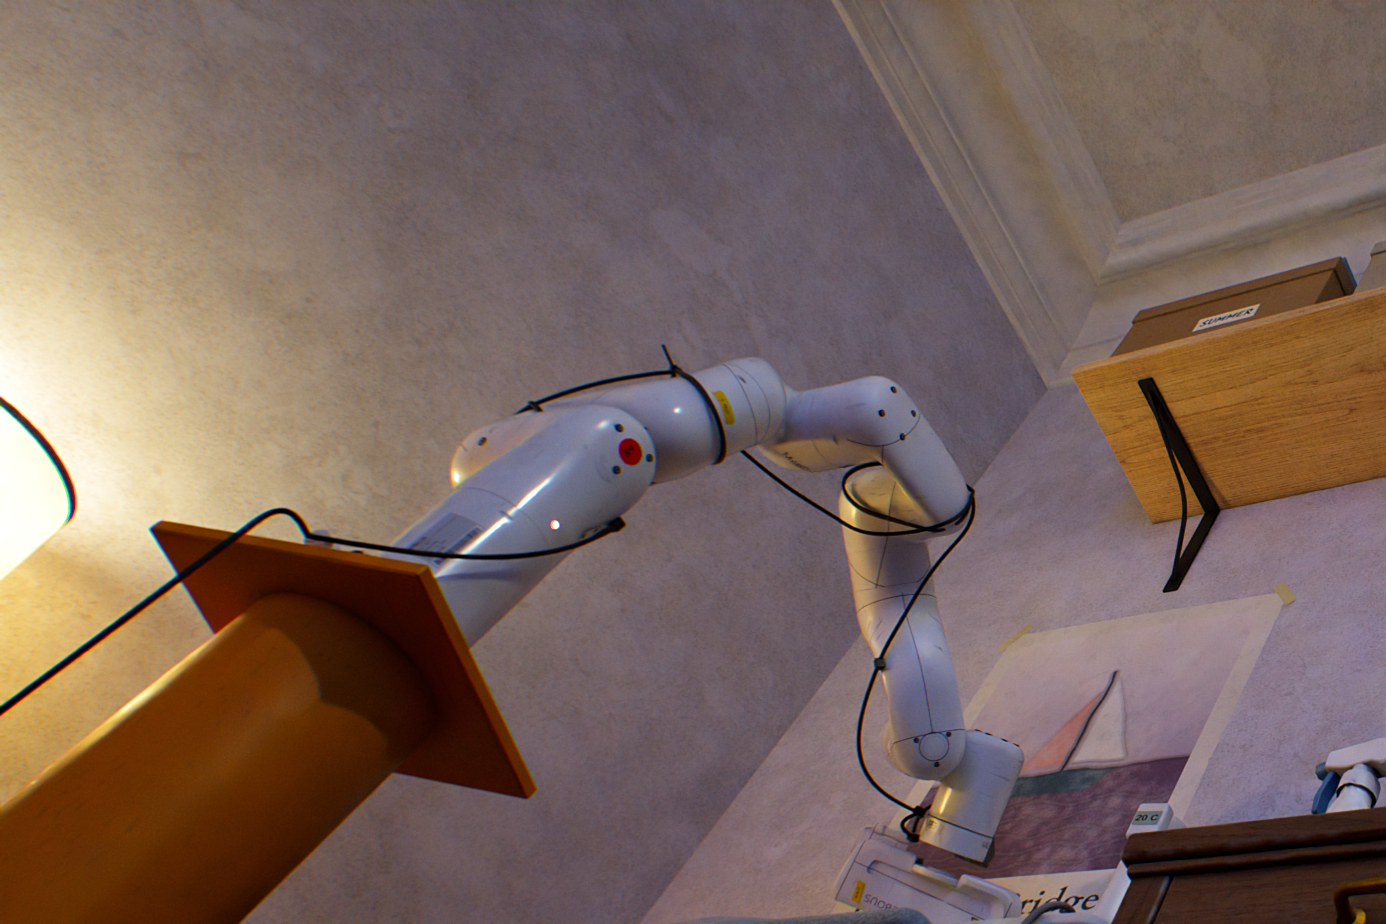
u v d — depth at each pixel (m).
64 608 1.621
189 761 0.965
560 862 2.096
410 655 1.090
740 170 2.594
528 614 2.109
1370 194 3.004
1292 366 2.330
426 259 2.053
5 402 1.385
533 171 2.225
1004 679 2.359
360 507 1.922
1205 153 3.087
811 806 2.275
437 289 2.061
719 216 2.535
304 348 1.889
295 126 1.921
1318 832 1.042
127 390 1.706
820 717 2.492
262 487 1.819
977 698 2.344
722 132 2.570
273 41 1.912
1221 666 2.154
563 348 2.225
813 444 1.558
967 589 2.667
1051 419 3.162
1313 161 3.042
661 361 2.382
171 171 1.782
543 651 2.121
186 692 0.997
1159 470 2.518
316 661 1.042
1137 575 2.469
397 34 2.065
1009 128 3.133
